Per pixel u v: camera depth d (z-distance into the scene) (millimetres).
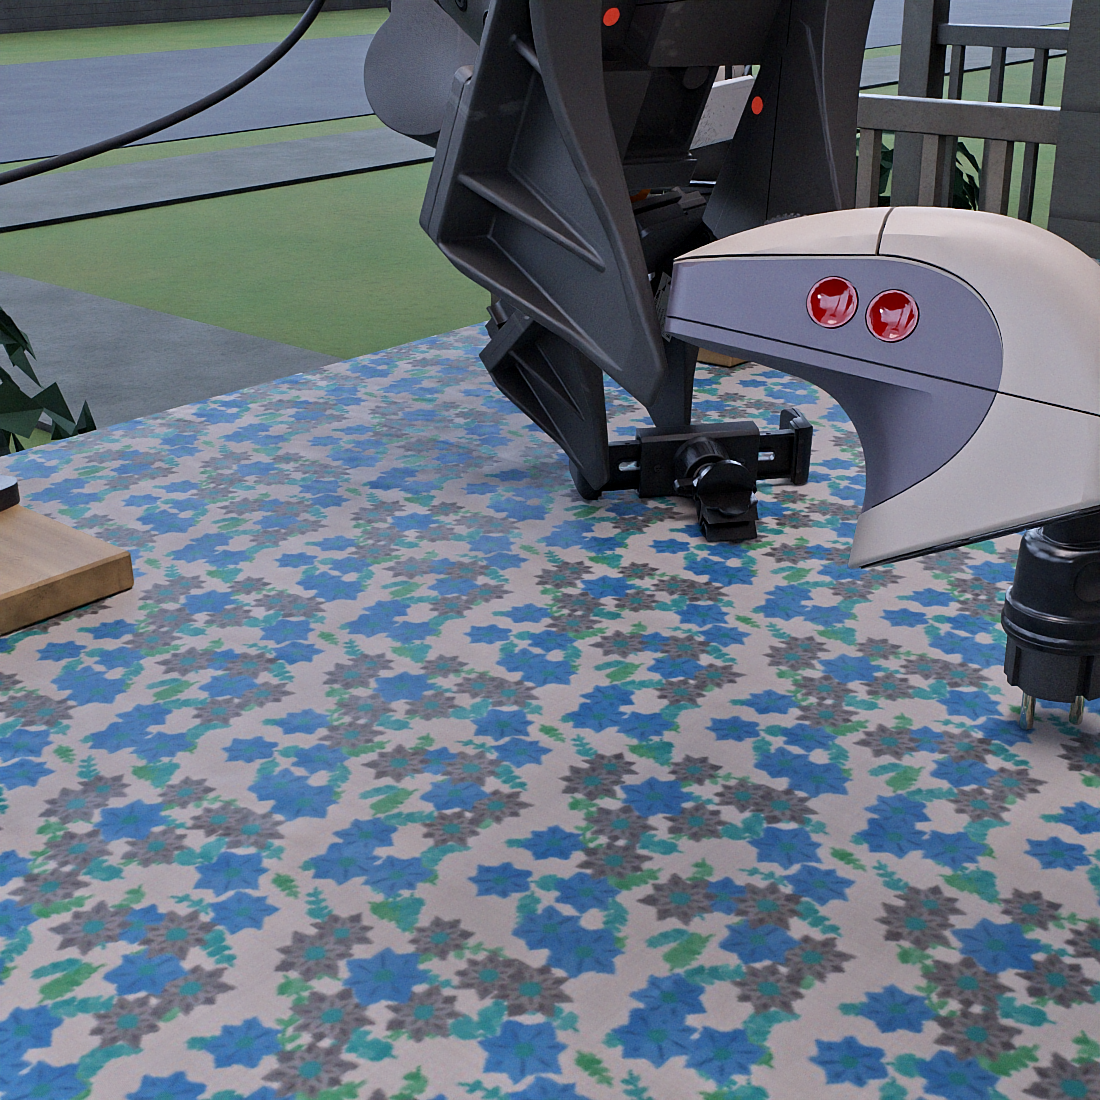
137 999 413
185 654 607
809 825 486
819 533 715
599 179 375
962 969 419
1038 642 512
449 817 494
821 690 571
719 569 678
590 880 461
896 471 357
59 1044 397
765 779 513
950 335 348
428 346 1040
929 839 478
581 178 375
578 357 699
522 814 495
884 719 550
